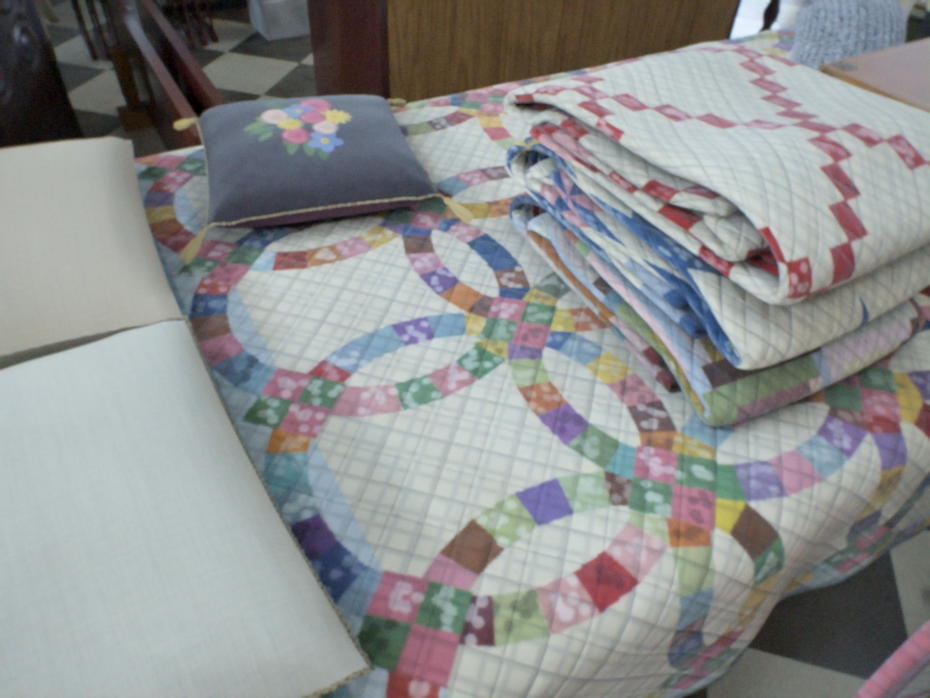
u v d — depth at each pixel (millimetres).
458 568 561
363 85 1549
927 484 757
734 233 578
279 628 444
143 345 620
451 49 1490
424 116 1156
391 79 1463
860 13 1107
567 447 657
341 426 667
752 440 669
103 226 745
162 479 494
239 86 2394
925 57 998
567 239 822
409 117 1150
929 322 819
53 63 1751
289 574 475
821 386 705
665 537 589
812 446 670
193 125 1388
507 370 731
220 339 743
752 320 611
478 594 545
